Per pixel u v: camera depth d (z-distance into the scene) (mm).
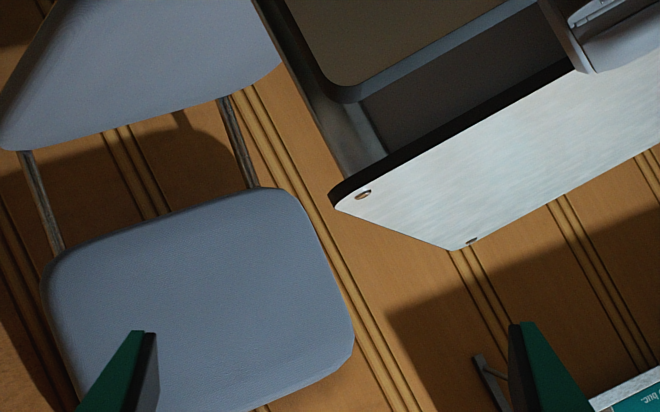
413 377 2215
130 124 2181
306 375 2067
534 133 1052
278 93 2318
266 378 2034
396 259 2288
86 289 1944
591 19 859
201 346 2000
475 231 1333
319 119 975
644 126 1239
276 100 2311
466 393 2244
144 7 1690
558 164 1215
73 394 1978
